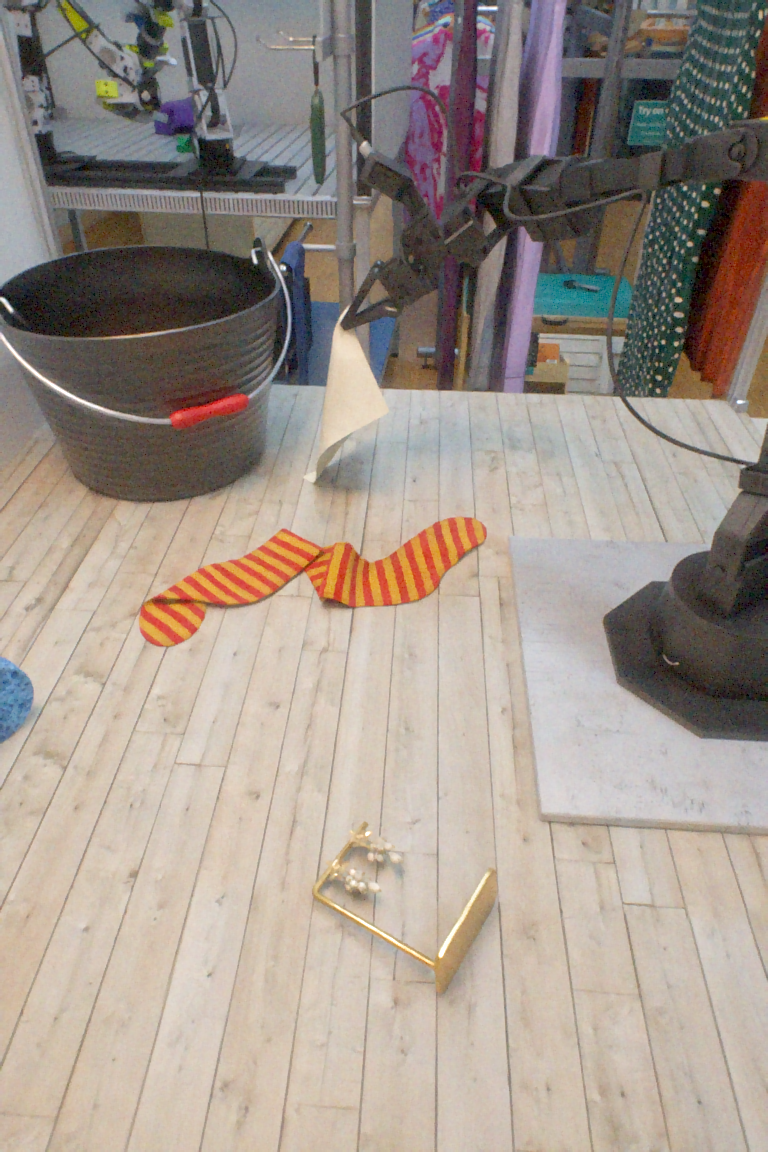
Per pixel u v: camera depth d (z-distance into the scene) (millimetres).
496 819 603
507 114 1153
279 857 577
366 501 956
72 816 603
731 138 502
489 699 701
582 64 2523
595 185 644
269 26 2678
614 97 2565
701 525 919
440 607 800
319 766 642
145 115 2139
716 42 1264
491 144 1205
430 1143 438
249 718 682
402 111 2523
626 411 1151
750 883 562
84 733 668
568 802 602
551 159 704
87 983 505
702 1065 470
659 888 559
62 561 857
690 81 1386
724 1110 451
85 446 894
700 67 1336
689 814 594
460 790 624
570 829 597
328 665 734
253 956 519
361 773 636
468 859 576
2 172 974
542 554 853
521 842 588
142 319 1066
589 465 1027
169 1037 480
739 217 1284
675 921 540
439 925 537
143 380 817
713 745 647
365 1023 487
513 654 747
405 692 707
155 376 817
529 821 602
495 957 520
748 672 653
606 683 701
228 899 551
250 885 559
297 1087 459
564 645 740
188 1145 436
